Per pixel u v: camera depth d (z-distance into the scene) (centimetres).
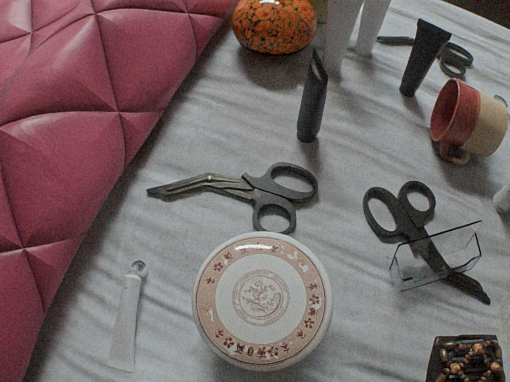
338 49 45.7
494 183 41.5
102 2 37.6
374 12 44.6
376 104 47.1
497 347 30.4
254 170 41.7
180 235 37.7
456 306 34.0
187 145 43.2
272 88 48.0
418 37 39.9
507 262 36.2
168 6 42.7
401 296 34.7
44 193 30.7
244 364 26.0
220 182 40.0
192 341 32.5
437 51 39.8
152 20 41.0
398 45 53.8
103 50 36.5
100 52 36.2
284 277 28.7
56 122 32.4
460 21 58.7
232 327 26.8
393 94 48.1
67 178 32.5
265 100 46.9
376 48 53.0
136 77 39.4
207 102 46.6
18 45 42.0
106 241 37.1
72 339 31.8
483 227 38.4
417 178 41.5
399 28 56.2
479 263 36.3
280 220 38.7
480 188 41.0
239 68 49.8
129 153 38.6
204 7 46.6
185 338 32.6
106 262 36.0
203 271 29.4
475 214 39.3
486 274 35.6
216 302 27.8
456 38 56.2
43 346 31.1
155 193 39.5
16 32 42.7
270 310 27.3
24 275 28.2
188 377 30.8
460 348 30.0
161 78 41.7
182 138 43.7
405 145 43.9
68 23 36.2
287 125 44.9
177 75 43.5
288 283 28.5
